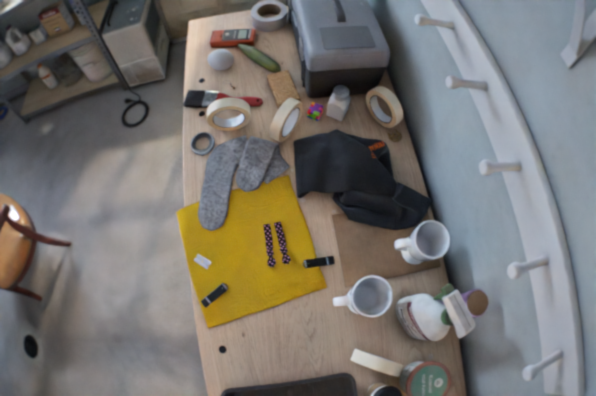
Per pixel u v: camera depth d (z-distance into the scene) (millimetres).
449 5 533
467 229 679
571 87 323
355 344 710
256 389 611
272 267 758
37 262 1543
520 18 380
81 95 1834
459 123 647
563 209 382
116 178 1738
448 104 676
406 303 662
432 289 756
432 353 706
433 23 534
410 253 720
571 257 369
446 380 609
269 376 679
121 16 1473
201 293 729
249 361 688
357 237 785
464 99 608
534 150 419
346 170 786
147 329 1490
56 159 1762
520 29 390
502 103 464
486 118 519
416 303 615
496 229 568
